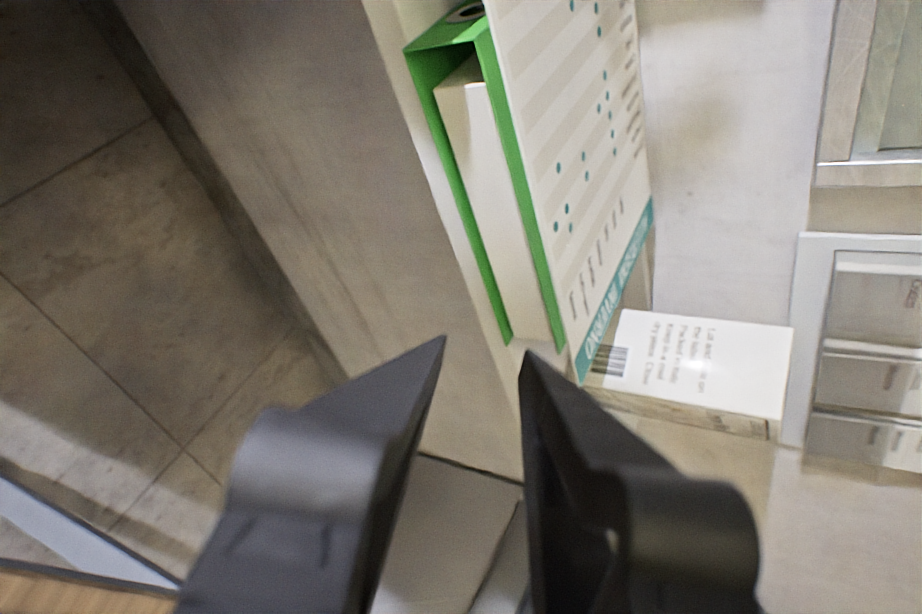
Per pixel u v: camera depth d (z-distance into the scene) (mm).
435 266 1062
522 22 380
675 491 81
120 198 1097
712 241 755
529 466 130
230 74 956
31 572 301
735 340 612
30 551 1039
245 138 1057
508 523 1439
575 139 483
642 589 75
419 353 131
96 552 457
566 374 689
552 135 443
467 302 1093
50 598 300
